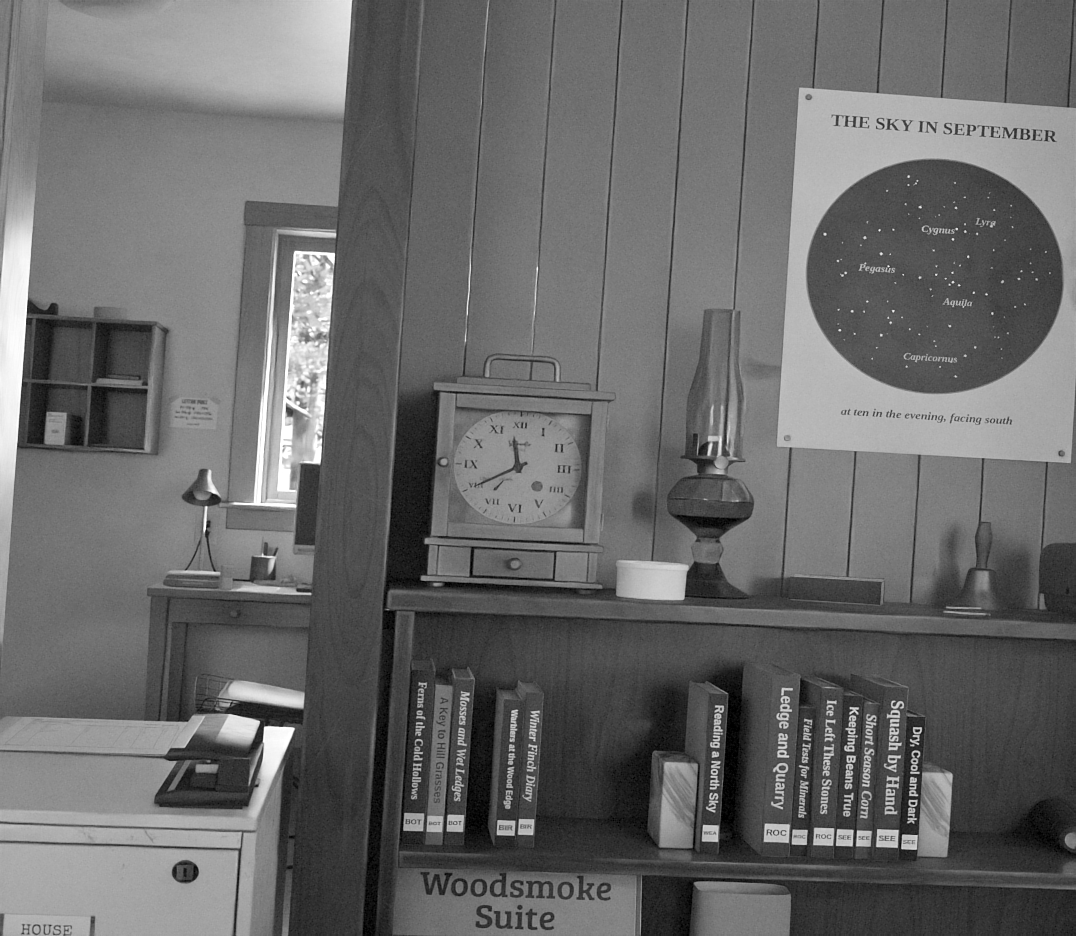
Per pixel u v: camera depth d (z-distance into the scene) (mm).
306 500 5427
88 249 5506
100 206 5511
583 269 2326
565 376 2322
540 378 2319
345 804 1986
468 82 2316
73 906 1605
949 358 2369
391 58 2003
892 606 2196
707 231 2343
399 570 2298
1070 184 2388
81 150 5509
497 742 2106
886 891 2308
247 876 1620
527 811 2057
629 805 2279
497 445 2119
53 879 1603
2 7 2095
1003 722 2326
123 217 5517
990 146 2379
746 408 2344
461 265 2312
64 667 5479
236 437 5522
